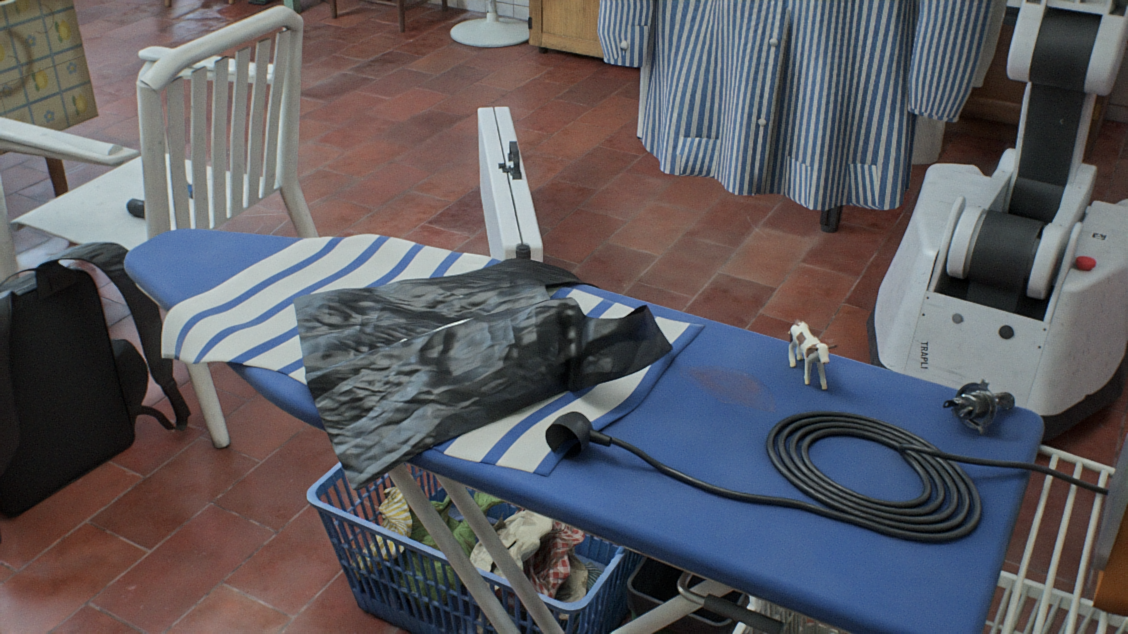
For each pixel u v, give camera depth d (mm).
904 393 1064
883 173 1309
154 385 2587
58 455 2234
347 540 1865
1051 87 2319
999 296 2342
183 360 1149
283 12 2256
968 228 2304
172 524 2185
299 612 1992
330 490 2273
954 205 2360
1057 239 2235
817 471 955
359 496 1977
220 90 2187
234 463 2346
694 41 1355
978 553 879
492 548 1302
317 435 2429
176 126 2110
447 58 4581
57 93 2911
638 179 3574
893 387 1072
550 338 1047
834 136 1304
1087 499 2259
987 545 887
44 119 2897
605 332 1025
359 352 1114
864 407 1045
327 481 1895
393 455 991
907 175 1312
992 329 2322
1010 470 967
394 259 1285
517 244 2584
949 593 842
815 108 1300
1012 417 1032
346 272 1259
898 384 1077
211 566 2087
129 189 2527
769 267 3081
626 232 3258
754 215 3357
